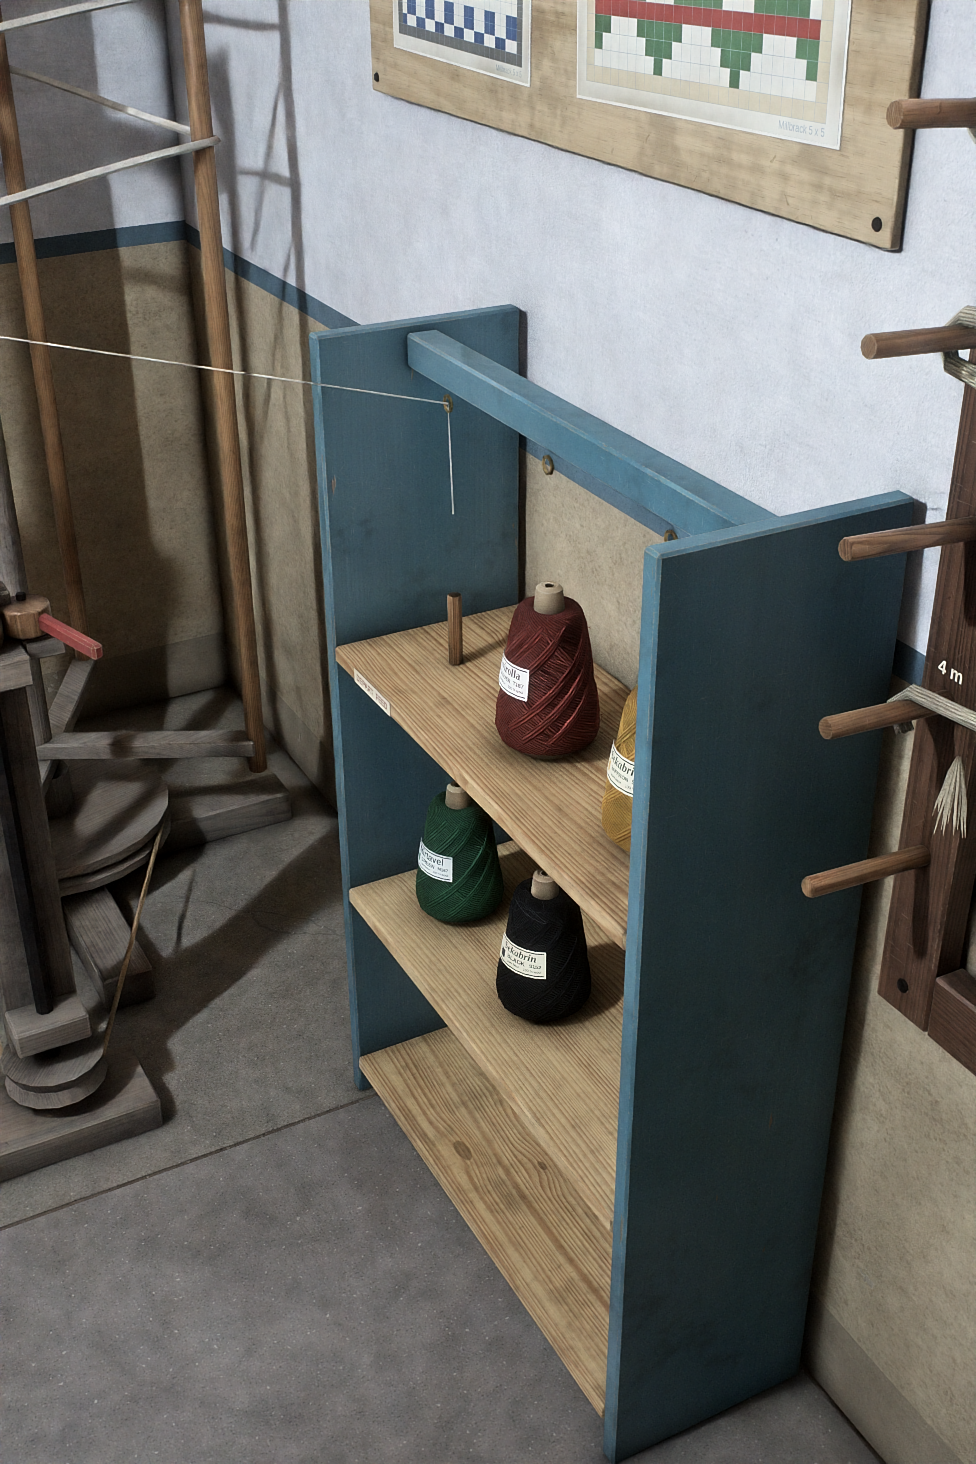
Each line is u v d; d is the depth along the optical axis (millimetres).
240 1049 2412
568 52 1667
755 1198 1703
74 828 2702
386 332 1823
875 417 1402
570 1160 1713
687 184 1539
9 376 2927
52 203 2831
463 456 1943
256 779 2973
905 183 1294
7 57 2504
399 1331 1963
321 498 1889
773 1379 1882
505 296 1945
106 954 2517
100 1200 2151
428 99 1966
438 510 1959
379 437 1877
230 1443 1829
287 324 2617
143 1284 2027
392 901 2123
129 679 3312
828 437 1466
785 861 1487
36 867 2107
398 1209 2135
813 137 1363
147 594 3248
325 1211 2132
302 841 2901
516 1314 1985
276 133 2463
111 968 2487
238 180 2659
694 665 1325
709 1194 1660
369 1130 2263
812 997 1596
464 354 1760
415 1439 1832
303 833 2924
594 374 1802
